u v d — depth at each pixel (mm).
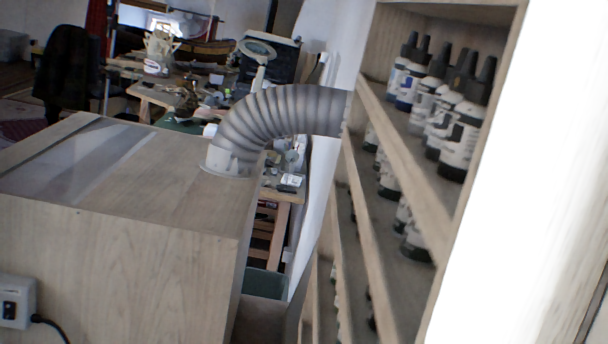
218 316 916
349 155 660
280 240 2615
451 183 351
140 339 908
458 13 418
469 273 241
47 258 835
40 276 843
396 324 310
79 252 840
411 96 567
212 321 917
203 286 893
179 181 1036
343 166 797
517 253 241
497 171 226
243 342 1338
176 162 1128
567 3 207
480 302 247
